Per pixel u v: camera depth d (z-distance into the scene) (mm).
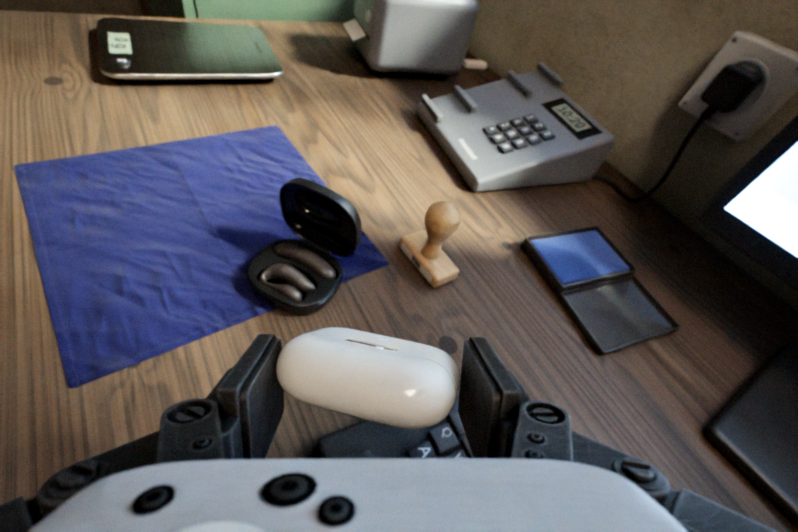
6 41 498
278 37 666
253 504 56
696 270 478
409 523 54
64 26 549
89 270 316
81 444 241
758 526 76
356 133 522
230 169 427
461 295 378
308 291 326
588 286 408
